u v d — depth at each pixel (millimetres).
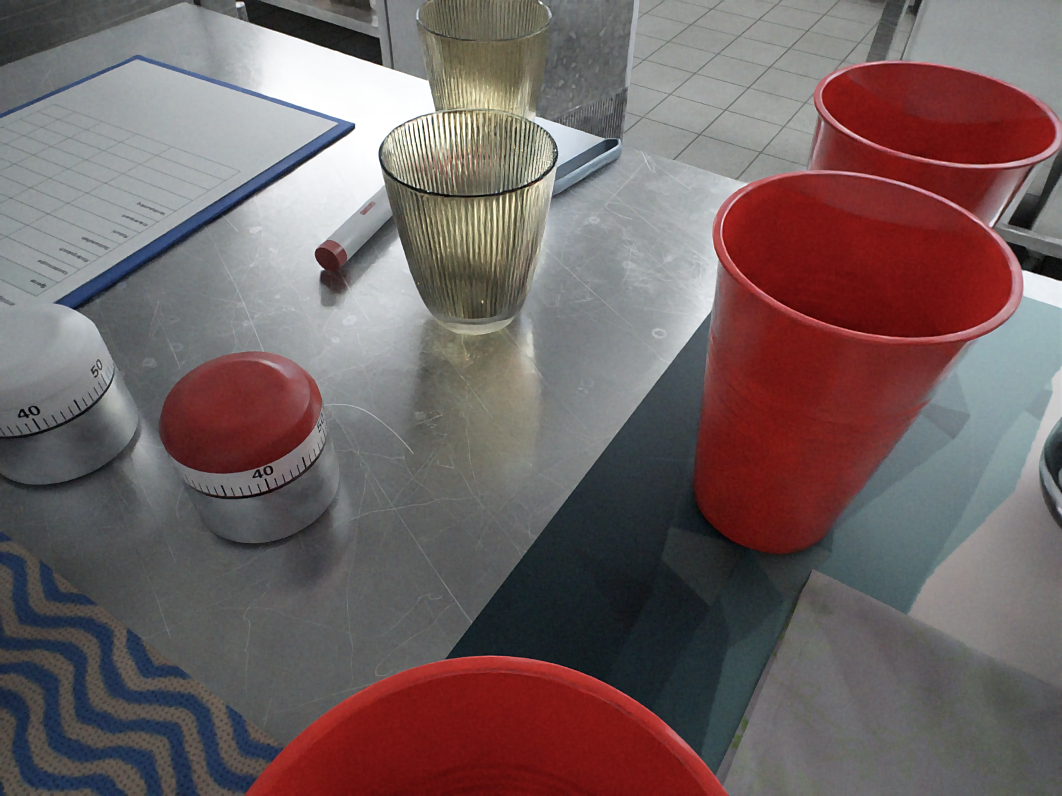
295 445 296
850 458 267
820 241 297
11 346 317
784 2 3213
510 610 305
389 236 483
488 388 392
